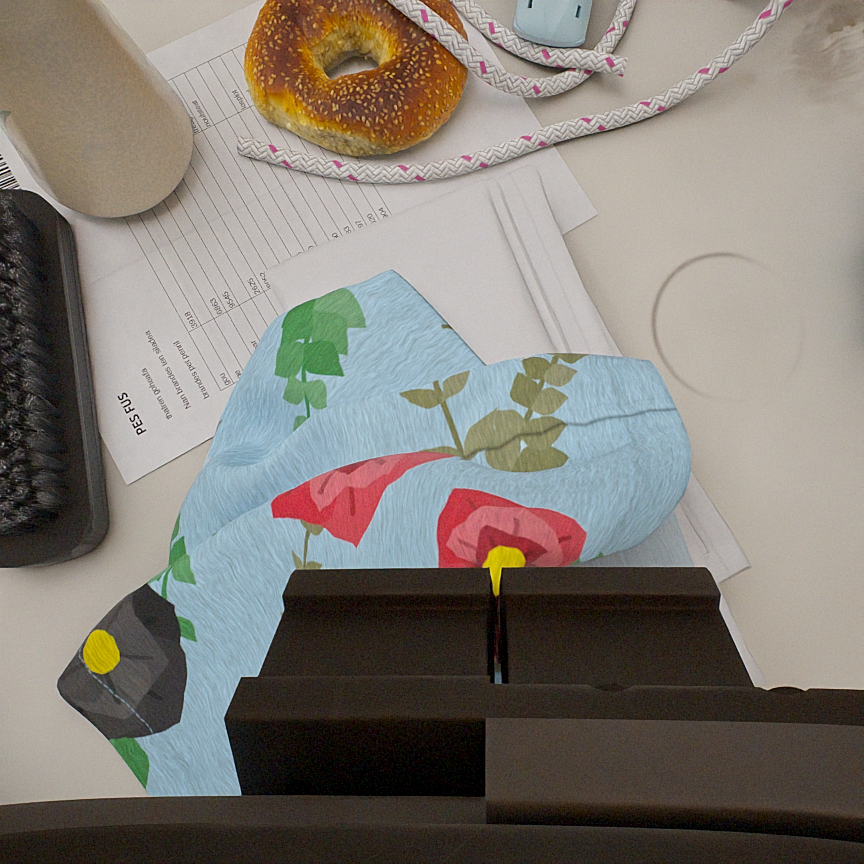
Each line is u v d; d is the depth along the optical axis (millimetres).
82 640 296
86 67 260
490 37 356
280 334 284
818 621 311
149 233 331
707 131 356
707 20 368
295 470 278
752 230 347
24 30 240
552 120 353
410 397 264
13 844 56
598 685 66
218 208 335
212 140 341
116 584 300
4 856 55
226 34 353
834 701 64
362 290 274
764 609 311
